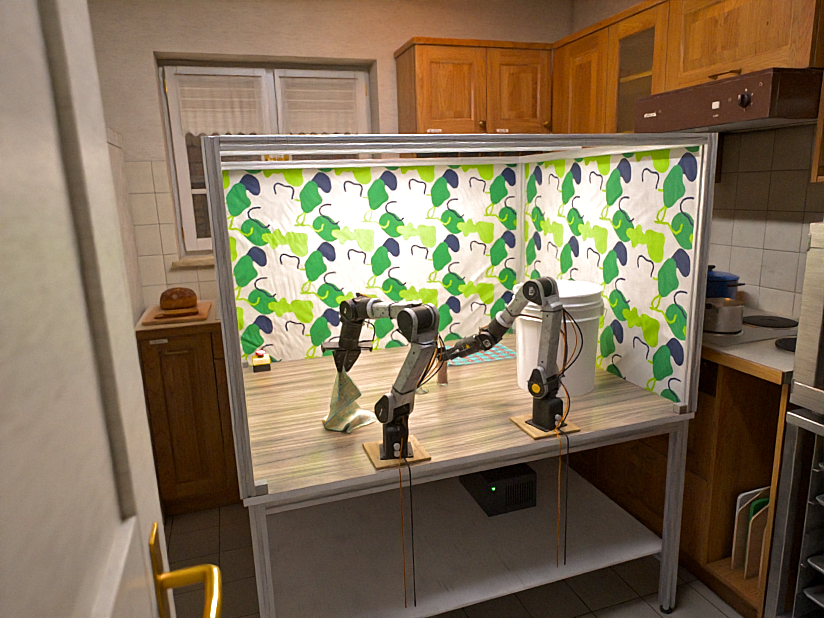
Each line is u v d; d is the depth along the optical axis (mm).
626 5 2872
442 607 1664
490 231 2614
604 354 2160
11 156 318
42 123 381
